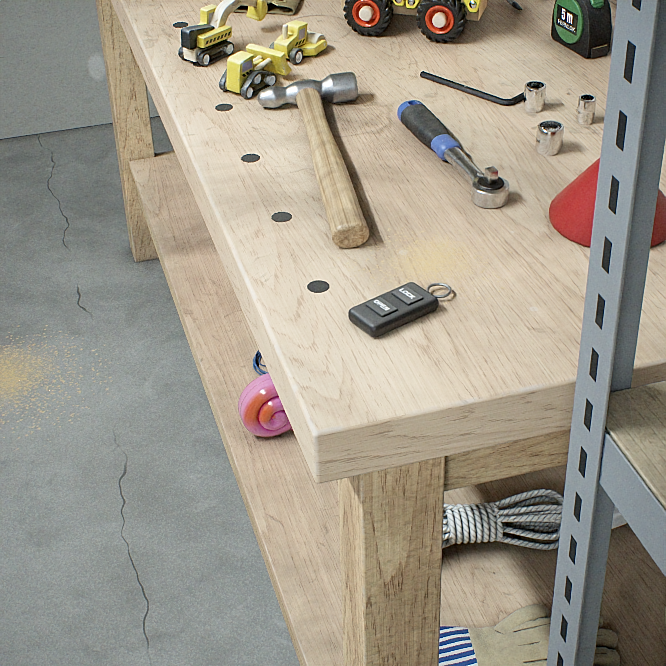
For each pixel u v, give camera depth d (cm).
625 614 157.5
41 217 291.2
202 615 191.5
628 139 65.5
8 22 308.8
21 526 208.2
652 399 77.8
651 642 153.8
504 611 158.3
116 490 214.7
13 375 242.0
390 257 107.7
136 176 254.4
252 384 183.1
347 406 91.3
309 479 179.2
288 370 95.0
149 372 241.7
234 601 193.6
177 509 210.5
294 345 97.6
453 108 131.1
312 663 152.4
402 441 91.7
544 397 93.4
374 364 95.3
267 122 129.5
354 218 108.3
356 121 129.2
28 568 200.4
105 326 254.7
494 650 150.1
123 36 245.5
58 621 191.3
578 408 78.2
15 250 279.6
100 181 304.7
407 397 91.9
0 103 319.4
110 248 279.3
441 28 144.2
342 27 149.7
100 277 269.7
